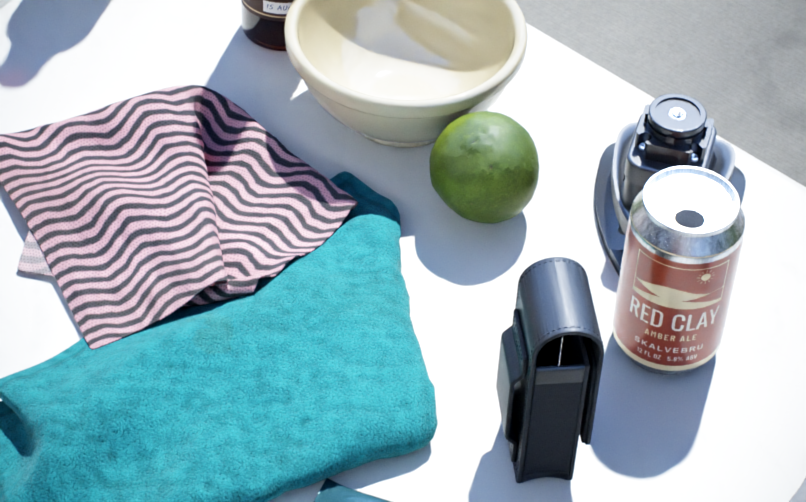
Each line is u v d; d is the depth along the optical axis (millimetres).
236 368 1173
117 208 1262
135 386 1157
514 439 1133
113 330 1210
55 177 1294
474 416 1185
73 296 1234
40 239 1263
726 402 1199
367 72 1383
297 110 1373
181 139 1318
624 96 1395
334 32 1376
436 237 1290
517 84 1400
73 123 1334
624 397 1199
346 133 1358
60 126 1334
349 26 1384
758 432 1183
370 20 1391
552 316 1069
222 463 1126
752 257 1287
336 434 1140
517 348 1103
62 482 1116
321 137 1354
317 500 1130
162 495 1111
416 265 1271
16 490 1118
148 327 1210
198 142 1318
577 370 1079
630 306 1183
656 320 1173
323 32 1369
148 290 1225
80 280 1241
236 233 1272
